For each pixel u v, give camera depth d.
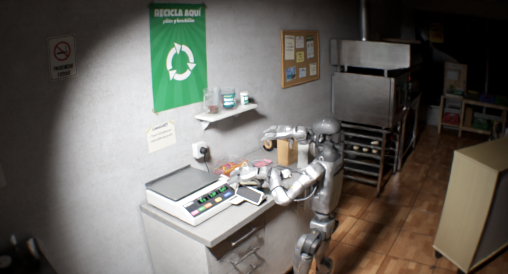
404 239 2.683
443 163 4.225
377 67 3.093
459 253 2.031
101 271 1.605
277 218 1.996
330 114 3.609
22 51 1.129
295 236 2.244
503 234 2.024
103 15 1.426
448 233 2.169
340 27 3.541
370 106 3.243
